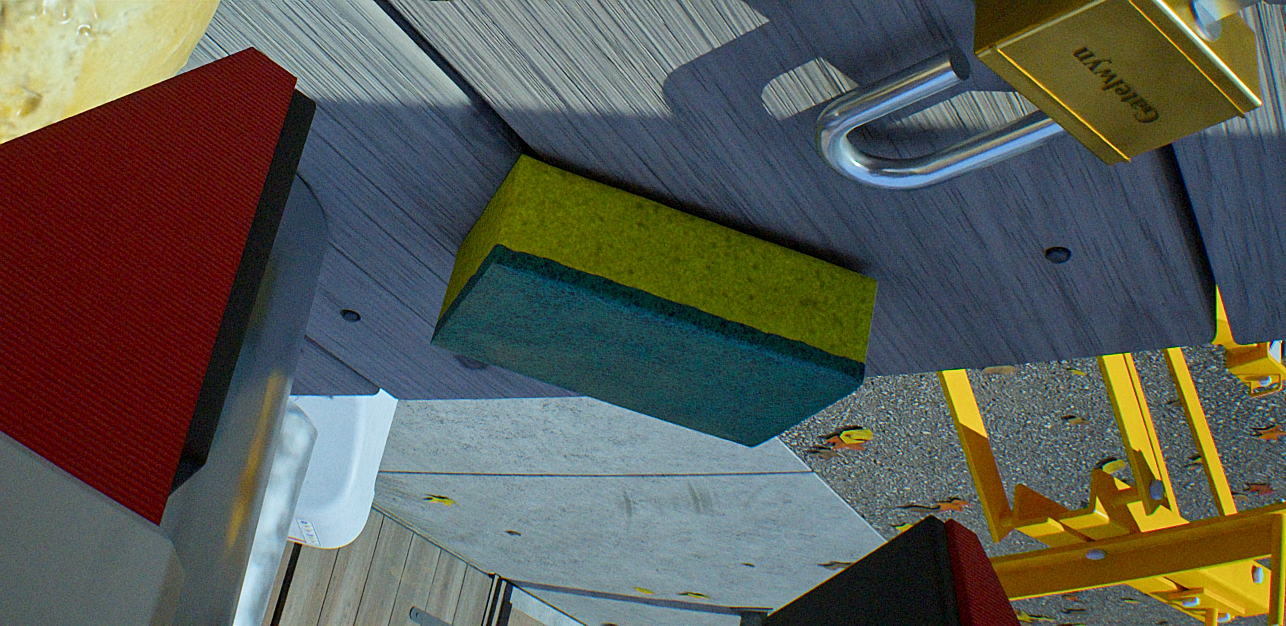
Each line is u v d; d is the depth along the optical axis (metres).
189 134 0.077
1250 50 0.252
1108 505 1.376
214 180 0.075
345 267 0.441
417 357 0.488
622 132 0.341
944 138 0.312
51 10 0.238
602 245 0.346
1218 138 0.287
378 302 0.457
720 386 0.366
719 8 0.294
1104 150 0.270
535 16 0.312
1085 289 0.351
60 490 0.051
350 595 3.463
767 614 3.676
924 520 0.102
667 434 2.719
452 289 0.389
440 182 0.382
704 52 0.308
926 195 0.332
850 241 0.357
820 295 0.353
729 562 3.362
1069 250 0.337
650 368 0.368
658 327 0.344
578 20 0.309
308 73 0.354
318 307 0.473
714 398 0.375
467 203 0.388
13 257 0.062
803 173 0.337
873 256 0.361
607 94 0.330
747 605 3.678
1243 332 0.351
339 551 3.464
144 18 0.251
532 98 0.338
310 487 2.453
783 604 3.601
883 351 0.404
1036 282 0.353
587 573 3.721
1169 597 1.536
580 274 0.341
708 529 3.170
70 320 0.062
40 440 0.056
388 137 0.369
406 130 0.364
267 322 0.373
